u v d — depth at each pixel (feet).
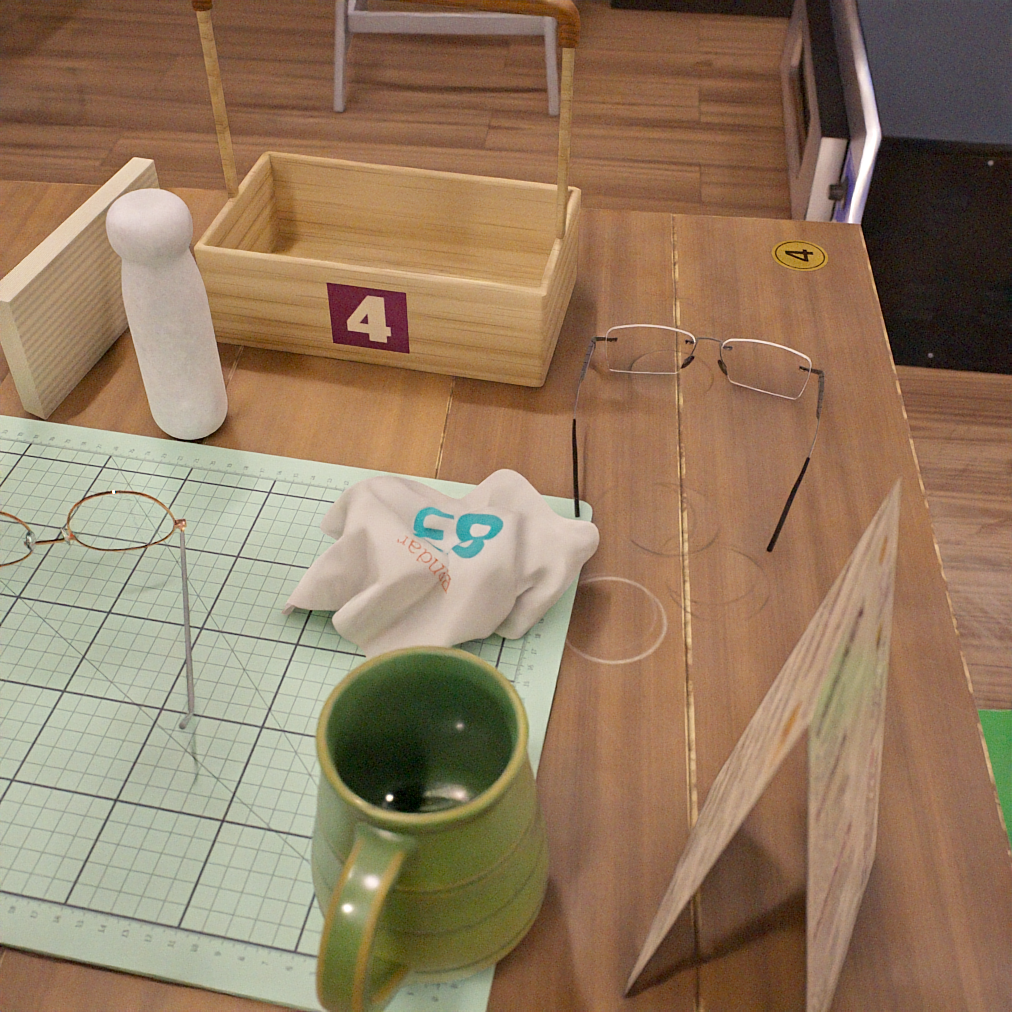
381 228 2.728
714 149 8.237
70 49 9.299
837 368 2.499
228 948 1.584
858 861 1.540
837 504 2.209
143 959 1.573
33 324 2.260
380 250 2.767
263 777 1.772
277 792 1.754
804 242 2.842
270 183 2.692
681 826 1.731
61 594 2.024
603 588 2.057
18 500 2.185
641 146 8.260
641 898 1.651
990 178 5.718
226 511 2.169
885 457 2.302
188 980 1.553
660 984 1.565
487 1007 1.542
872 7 6.704
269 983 1.551
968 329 6.304
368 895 1.285
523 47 9.385
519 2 2.103
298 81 8.933
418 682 1.513
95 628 1.972
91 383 2.446
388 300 2.370
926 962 1.589
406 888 1.391
